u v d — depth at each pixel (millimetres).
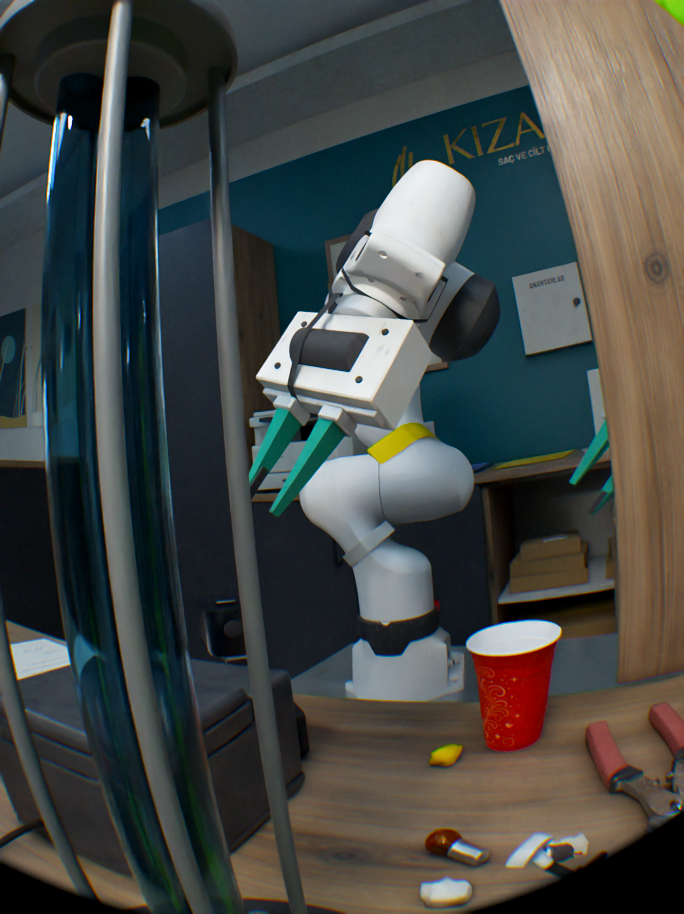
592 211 463
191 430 2221
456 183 551
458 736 380
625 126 452
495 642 411
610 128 459
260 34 2434
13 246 3921
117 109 136
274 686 339
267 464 450
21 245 3867
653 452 416
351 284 492
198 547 2086
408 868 193
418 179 551
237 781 262
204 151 3070
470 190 563
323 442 431
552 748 313
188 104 216
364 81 2598
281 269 2739
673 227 426
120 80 139
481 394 2165
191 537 2112
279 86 2582
